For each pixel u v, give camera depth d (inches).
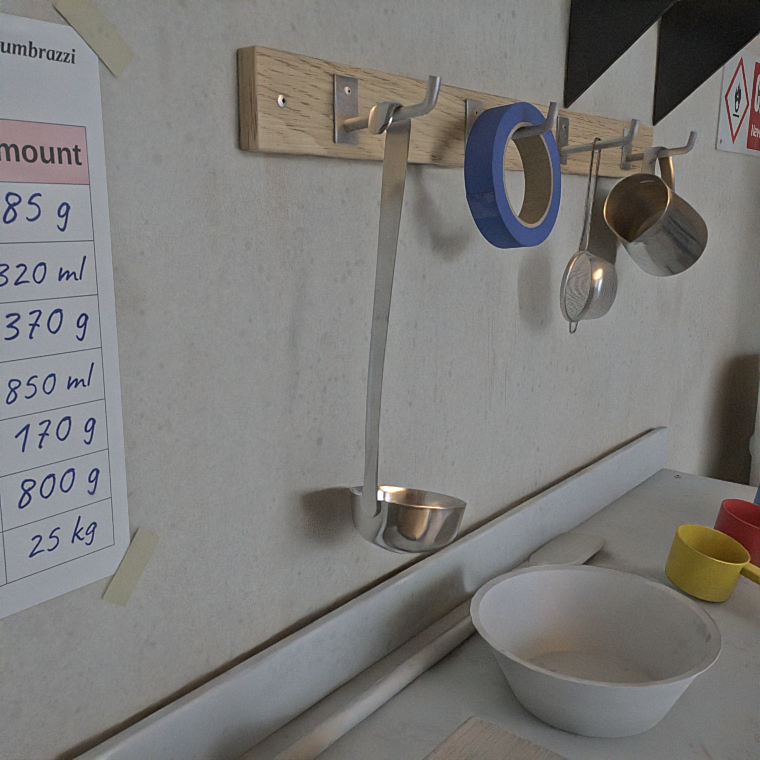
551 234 33.16
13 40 15.29
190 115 18.63
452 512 21.73
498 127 23.90
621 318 40.08
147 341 18.52
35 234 16.06
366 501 21.54
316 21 21.32
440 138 25.10
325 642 23.60
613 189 34.64
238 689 21.03
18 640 17.05
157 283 18.52
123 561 18.74
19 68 15.44
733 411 58.42
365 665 25.32
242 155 19.97
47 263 16.33
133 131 17.54
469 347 29.40
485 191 24.04
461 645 26.90
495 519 31.46
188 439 19.83
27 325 16.15
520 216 26.84
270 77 19.42
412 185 25.47
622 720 21.63
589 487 37.38
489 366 30.70
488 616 24.94
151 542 19.29
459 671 25.41
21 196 15.75
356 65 22.74
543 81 30.97
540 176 26.80
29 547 16.86
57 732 18.09
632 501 40.15
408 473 27.43
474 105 26.17
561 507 35.25
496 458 32.08
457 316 28.50
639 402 43.57
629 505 39.60
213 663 21.51
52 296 16.50
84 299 17.08
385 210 21.21
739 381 58.59
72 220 16.64
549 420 35.33
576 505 36.49
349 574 25.61
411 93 23.69
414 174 25.47
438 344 27.80
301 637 22.84
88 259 17.04
